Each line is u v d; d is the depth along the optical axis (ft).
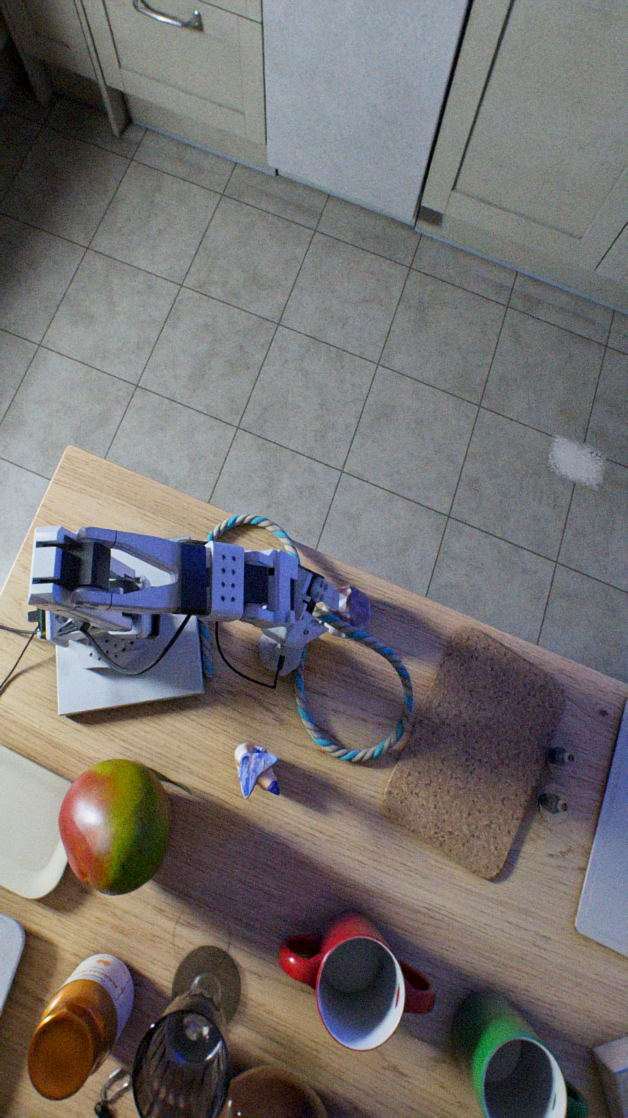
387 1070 1.916
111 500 2.328
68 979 1.800
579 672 2.228
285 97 4.633
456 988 1.975
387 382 5.220
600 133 4.017
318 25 4.064
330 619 2.001
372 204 5.207
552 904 2.043
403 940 2.004
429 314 5.391
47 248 5.433
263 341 5.276
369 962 1.971
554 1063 1.664
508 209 4.794
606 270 4.893
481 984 1.980
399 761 2.124
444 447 5.096
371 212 5.628
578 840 2.092
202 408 5.111
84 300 5.320
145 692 2.117
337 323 5.340
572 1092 1.770
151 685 2.123
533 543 4.923
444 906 2.031
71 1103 1.870
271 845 2.060
